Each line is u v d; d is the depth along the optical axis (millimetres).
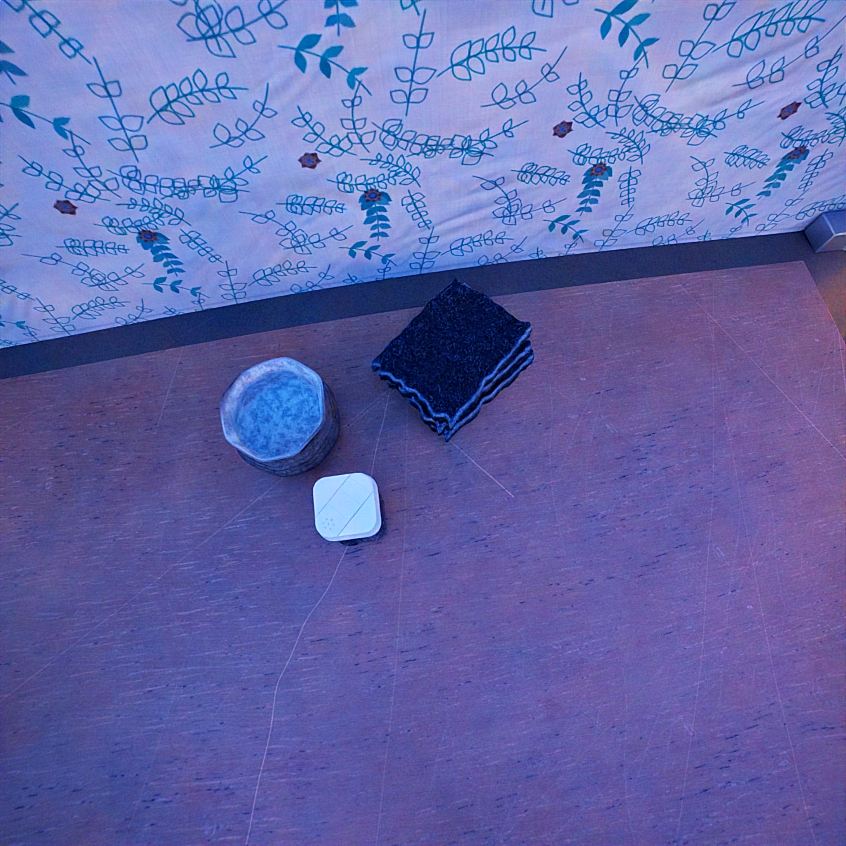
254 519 486
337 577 466
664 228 558
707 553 462
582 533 474
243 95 334
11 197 376
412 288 574
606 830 385
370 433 514
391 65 332
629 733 410
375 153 405
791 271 573
